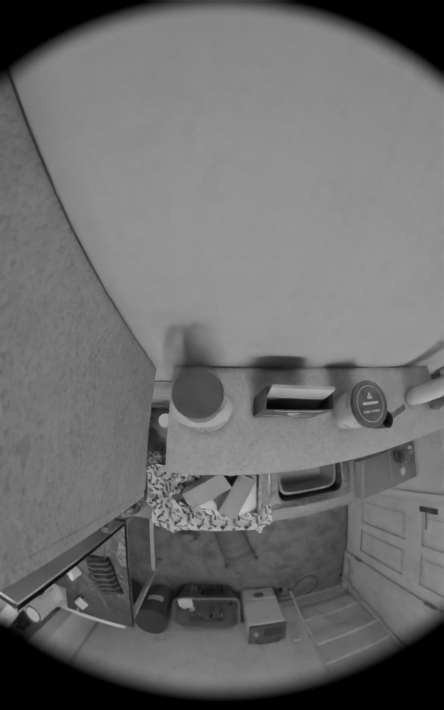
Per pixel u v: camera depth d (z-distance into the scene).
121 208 0.126
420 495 0.636
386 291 0.200
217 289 0.225
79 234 0.141
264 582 0.971
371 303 0.226
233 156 0.094
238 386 0.419
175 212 0.136
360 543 0.954
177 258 0.182
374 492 0.724
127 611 0.394
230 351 0.374
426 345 0.334
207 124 0.073
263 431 0.374
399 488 0.836
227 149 0.090
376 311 0.241
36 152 0.059
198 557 1.114
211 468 0.335
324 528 1.237
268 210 0.134
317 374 0.439
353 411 0.306
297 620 0.584
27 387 0.099
